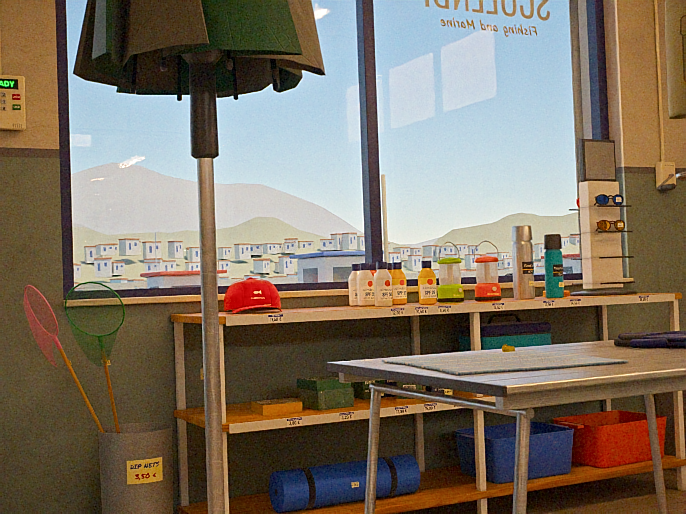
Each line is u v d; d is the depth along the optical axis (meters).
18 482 2.969
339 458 3.474
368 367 1.627
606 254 3.759
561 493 3.682
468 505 3.542
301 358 3.422
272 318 2.901
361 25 3.701
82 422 3.065
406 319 3.626
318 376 3.449
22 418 2.983
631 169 4.174
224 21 1.259
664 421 3.679
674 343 1.800
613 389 1.394
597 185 3.753
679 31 2.103
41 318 2.748
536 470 3.397
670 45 2.122
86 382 3.076
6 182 2.991
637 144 4.196
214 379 1.372
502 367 1.491
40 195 3.036
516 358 1.661
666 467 3.605
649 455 3.646
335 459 3.466
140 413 3.151
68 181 3.156
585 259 3.753
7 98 2.976
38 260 3.025
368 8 3.700
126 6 1.349
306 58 1.359
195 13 1.226
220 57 1.402
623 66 4.178
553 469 3.430
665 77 4.289
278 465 3.365
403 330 3.618
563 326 3.966
